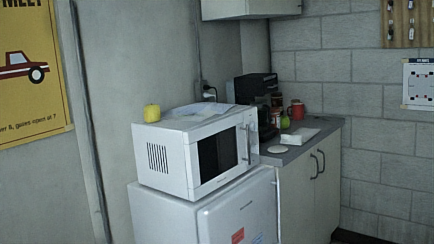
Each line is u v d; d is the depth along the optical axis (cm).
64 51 136.8
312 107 241.3
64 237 142.7
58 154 138.3
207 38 201.2
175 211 137.2
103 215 153.0
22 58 123.7
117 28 154.8
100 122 152.3
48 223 136.9
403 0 186.9
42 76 130.1
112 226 161.1
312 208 201.3
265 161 168.7
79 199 147.0
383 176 217.4
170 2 177.5
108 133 155.9
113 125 157.6
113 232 161.8
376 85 209.0
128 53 160.6
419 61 189.3
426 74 188.2
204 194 135.4
